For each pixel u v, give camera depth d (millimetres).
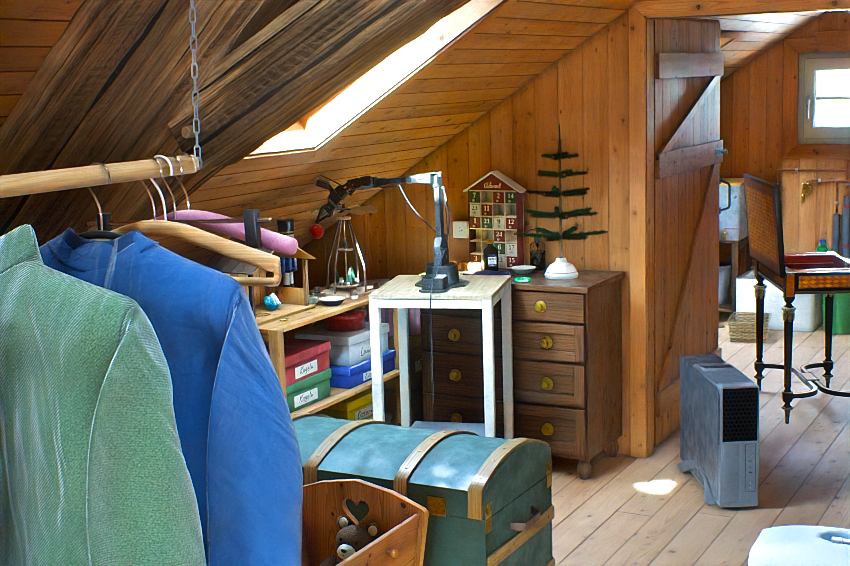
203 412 1691
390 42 2104
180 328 1677
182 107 2238
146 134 2278
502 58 4928
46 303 1498
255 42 2148
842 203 8290
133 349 1465
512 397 5273
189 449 1699
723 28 6820
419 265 5946
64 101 2359
